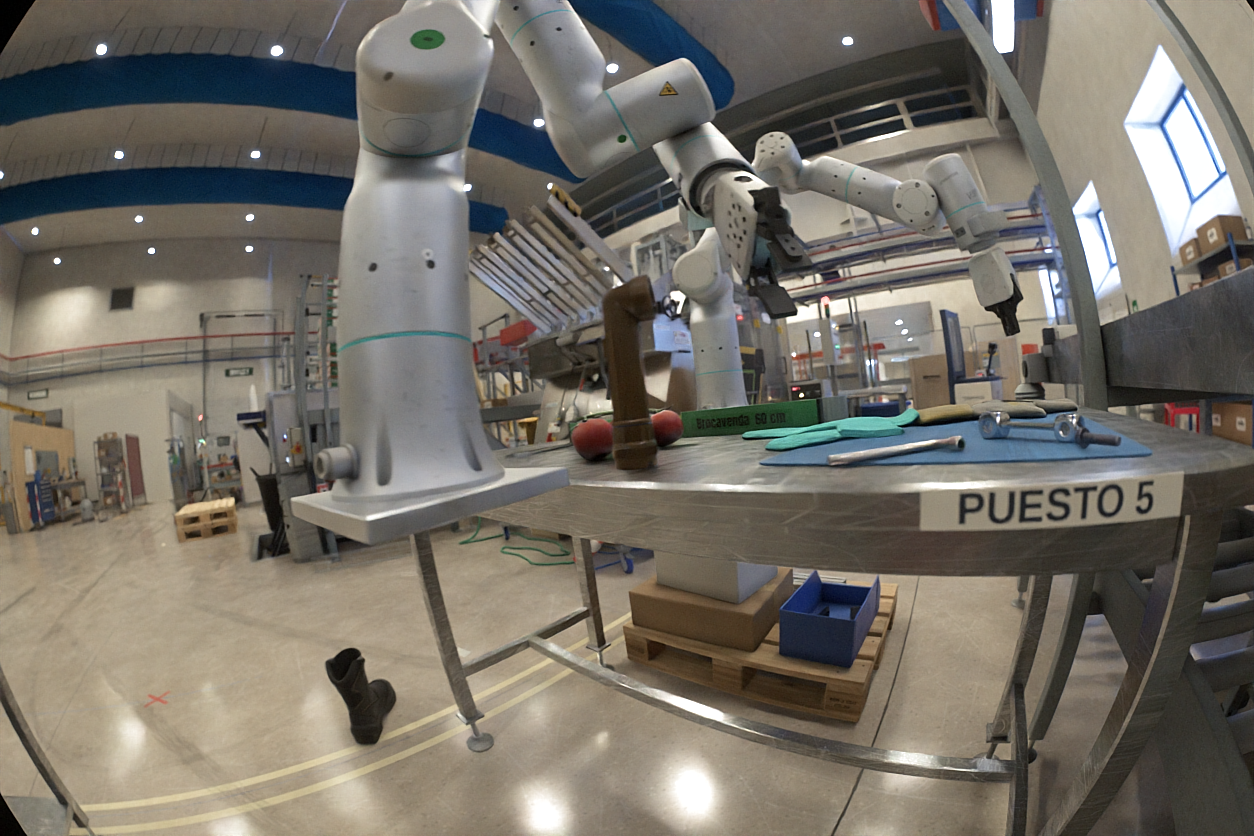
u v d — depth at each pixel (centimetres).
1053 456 18.8
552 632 110.2
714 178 44.0
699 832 56.9
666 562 131.0
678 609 119.0
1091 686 51.0
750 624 104.7
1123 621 29.4
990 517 17.9
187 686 72.8
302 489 246.0
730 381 102.8
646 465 43.6
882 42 628.1
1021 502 16.6
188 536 283.2
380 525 21.0
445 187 29.8
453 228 30.9
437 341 29.5
